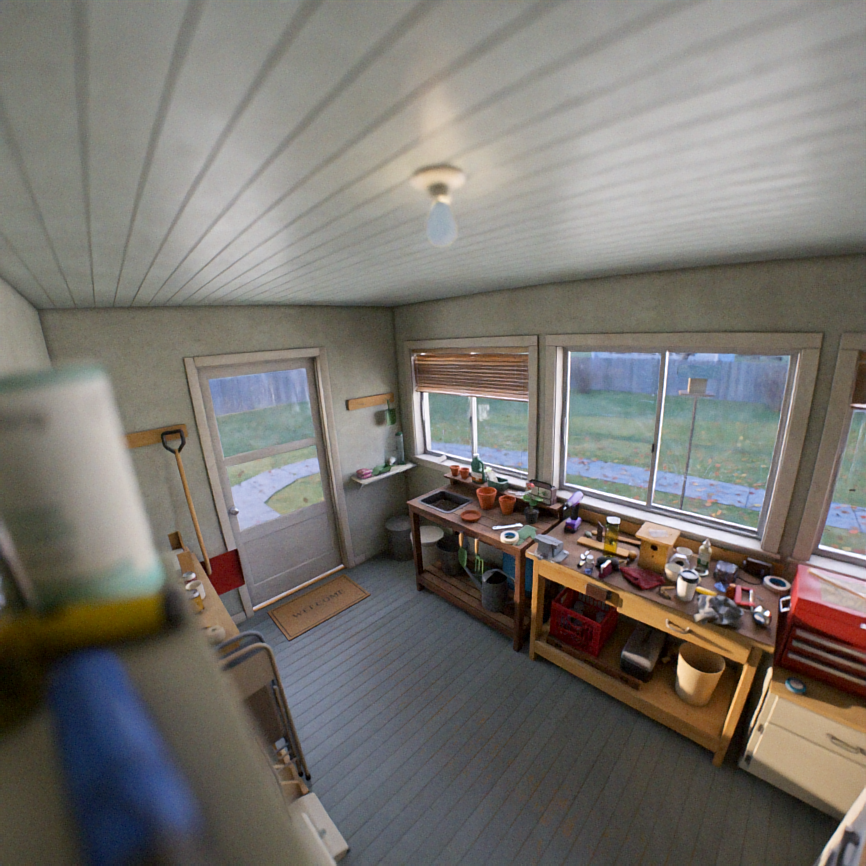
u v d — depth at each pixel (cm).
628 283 195.3
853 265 130.1
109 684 24.0
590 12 32.0
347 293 233.9
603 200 85.8
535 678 223.0
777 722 136.6
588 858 132.6
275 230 97.3
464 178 70.8
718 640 149.0
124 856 14.6
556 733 187.1
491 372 280.7
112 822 15.6
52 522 31.8
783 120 48.4
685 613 154.8
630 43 35.9
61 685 23.4
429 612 288.0
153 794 17.3
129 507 38.5
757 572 173.6
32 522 31.0
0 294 100.3
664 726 184.5
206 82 38.6
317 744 185.5
